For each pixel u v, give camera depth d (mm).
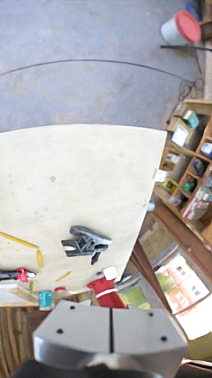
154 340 60
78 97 776
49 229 294
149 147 268
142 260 1961
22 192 215
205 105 889
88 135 207
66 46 504
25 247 297
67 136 194
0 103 566
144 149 266
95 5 308
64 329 67
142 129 236
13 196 211
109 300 550
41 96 672
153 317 94
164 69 802
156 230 2178
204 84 980
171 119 1157
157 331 71
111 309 110
